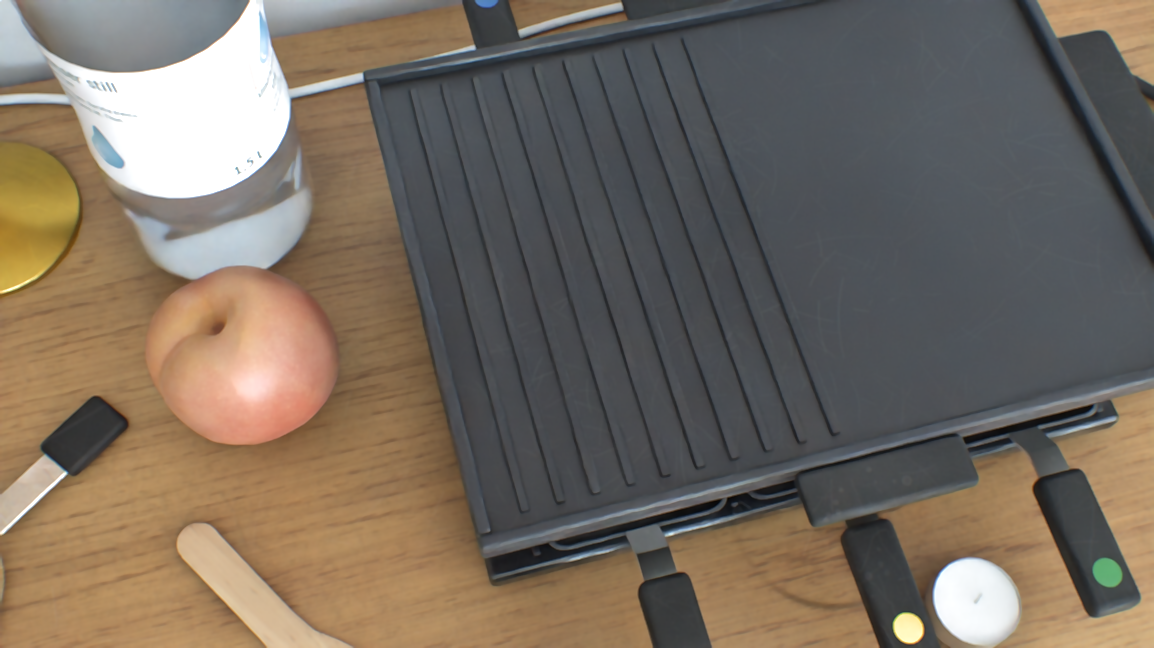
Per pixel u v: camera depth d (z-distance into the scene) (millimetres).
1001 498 606
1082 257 564
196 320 550
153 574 571
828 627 576
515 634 567
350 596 571
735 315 543
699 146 580
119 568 571
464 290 540
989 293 554
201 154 539
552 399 523
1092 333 548
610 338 536
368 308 633
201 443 598
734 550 589
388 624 566
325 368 562
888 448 516
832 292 551
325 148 672
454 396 515
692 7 609
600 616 573
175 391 544
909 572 538
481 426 516
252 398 540
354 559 578
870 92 597
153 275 635
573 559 564
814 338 541
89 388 607
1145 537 602
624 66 597
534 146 575
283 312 547
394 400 612
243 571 569
